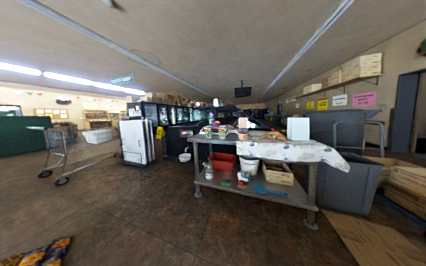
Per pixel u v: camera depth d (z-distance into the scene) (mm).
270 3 1454
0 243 746
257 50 2536
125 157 1977
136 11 1518
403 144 2135
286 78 4680
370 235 733
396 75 2123
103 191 1242
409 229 769
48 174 1586
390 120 2217
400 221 825
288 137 958
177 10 1518
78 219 908
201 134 1248
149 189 1256
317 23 1804
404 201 776
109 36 1976
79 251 690
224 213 929
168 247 700
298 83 5545
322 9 1558
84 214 953
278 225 819
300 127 879
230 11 1553
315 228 788
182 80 4475
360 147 1423
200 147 1797
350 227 786
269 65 3354
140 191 1226
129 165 1884
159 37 2034
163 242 728
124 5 1432
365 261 607
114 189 1271
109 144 3357
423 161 1760
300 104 5843
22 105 5235
